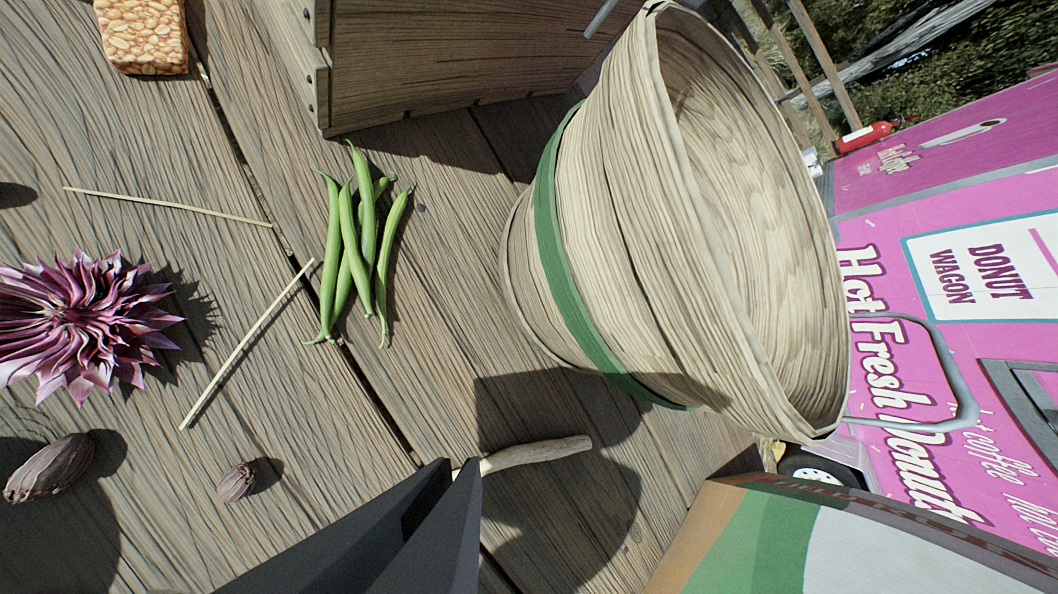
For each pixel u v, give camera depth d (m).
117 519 0.126
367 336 0.210
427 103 0.253
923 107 5.150
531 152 0.324
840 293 0.190
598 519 0.264
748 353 0.086
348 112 0.210
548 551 0.235
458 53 0.212
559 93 0.369
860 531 0.205
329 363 0.195
